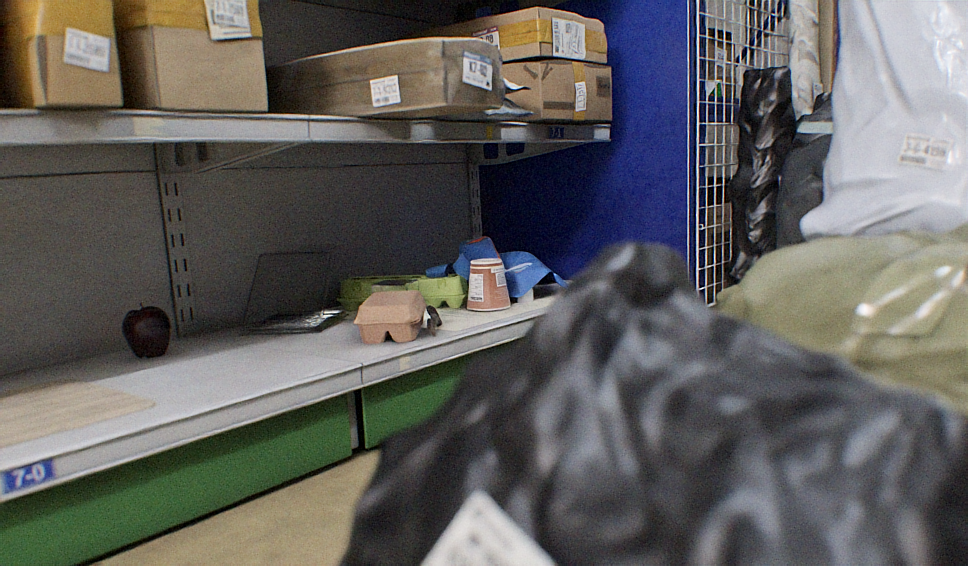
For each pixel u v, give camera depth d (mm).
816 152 1288
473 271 1713
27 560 938
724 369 536
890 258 837
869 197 1056
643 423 496
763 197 1975
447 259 2207
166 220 1561
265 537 1067
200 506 1116
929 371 762
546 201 2199
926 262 795
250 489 1177
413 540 502
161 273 1569
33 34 922
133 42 1082
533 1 2027
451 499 496
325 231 1870
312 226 1840
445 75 1213
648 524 427
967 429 452
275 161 1751
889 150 1046
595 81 1818
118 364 1382
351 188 1922
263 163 1728
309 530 1080
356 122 1352
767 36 2622
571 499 453
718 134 3098
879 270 824
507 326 1598
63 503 969
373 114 1320
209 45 1119
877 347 795
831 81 2317
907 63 1022
